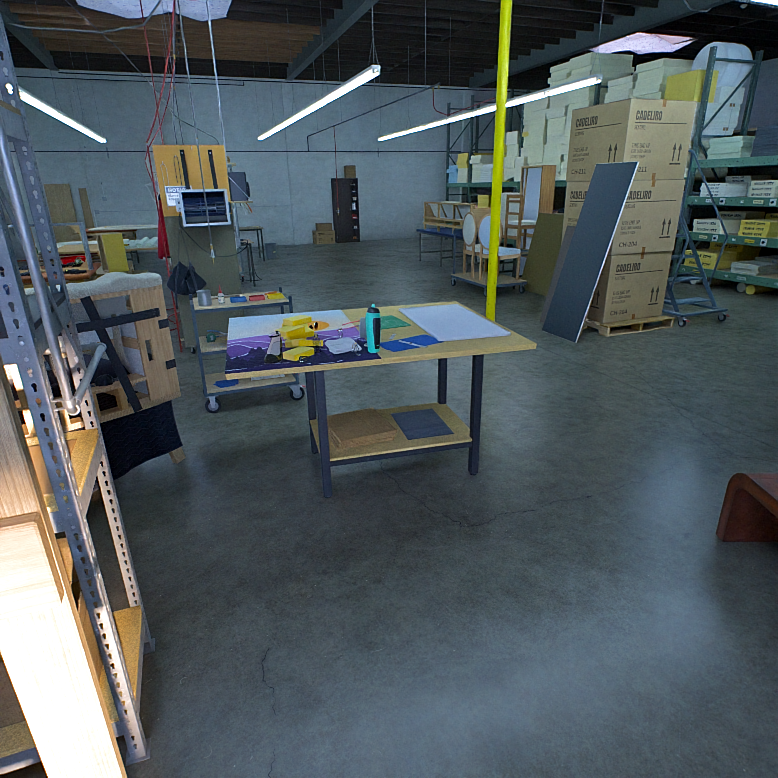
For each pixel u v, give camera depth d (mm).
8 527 439
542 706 1854
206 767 1682
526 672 1983
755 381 4758
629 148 5661
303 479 3325
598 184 5946
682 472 3310
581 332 6254
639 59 15342
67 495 1354
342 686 1944
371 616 2257
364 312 3564
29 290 2618
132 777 1658
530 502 3035
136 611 2046
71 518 1377
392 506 3025
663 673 1967
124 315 2927
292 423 4116
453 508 2994
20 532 442
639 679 1946
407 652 2079
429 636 2150
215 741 1760
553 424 4002
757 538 2657
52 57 13321
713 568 2491
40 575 460
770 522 2621
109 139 14360
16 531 441
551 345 5932
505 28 5596
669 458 3479
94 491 3242
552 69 11422
